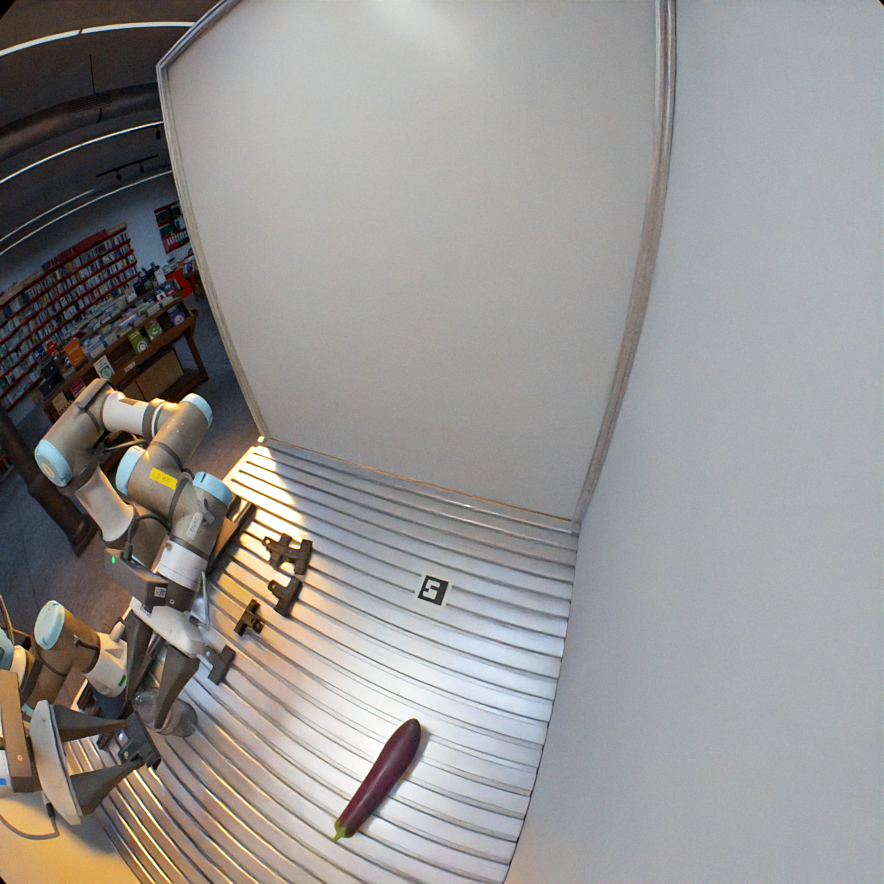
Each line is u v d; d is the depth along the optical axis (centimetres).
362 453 81.0
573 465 59.7
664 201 28.0
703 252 19.0
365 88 31.3
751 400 12.8
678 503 20.8
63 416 28.6
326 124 35.8
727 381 15.6
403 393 64.1
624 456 40.3
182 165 44.2
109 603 122.5
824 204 5.7
